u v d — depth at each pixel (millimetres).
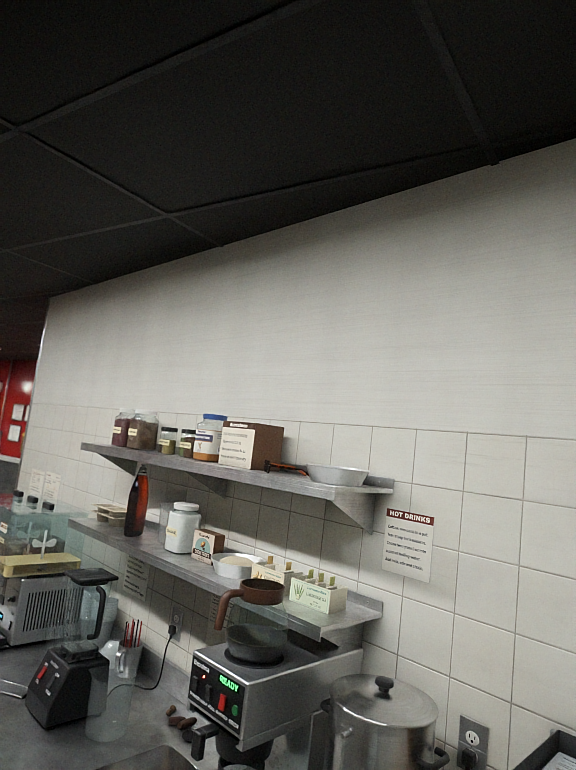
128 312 2852
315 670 1302
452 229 1526
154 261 2658
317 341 1828
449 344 1471
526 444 1281
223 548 1826
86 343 3164
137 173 1764
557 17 981
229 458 1765
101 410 2881
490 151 1406
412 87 1207
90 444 2329
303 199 1810
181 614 2093
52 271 3052
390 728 1053
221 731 1231
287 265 2005
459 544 1356
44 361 3592
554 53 1065
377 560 1516
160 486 2356
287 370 1909
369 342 1669
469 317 1442
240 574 1652
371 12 1016
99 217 2175
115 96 1366
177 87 1301
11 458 7764
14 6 1106
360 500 1503
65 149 1662
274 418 1915
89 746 1646
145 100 1368
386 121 1339
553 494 1220
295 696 1252
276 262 2054
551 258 1314
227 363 2164
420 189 1629
